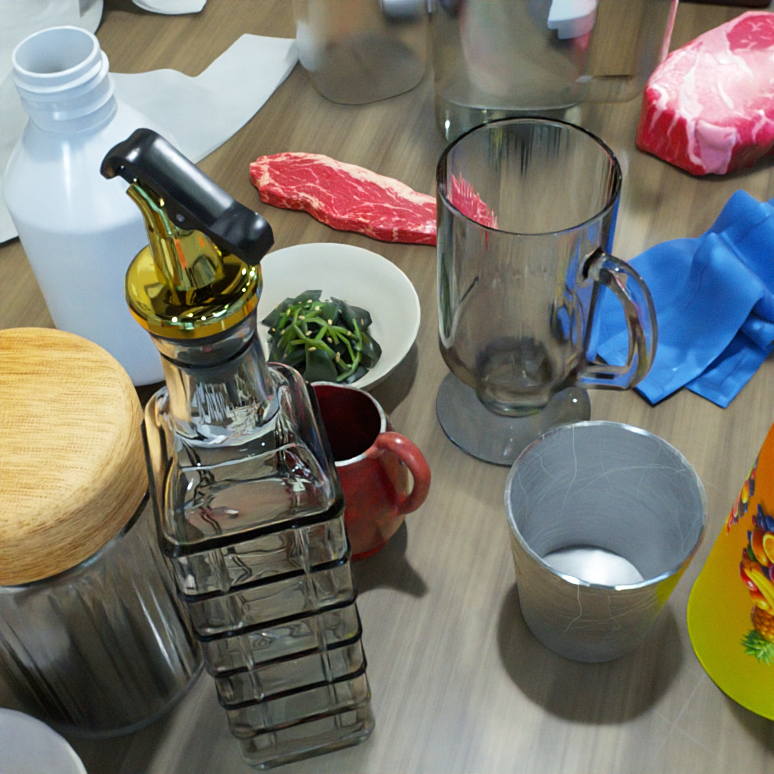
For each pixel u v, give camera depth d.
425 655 0.447
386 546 0.480
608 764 0.416
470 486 0.497
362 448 0.480
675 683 0.434
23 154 0.459
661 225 0.597
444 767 0.418
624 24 0.716
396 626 0.455
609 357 0.534
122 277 0.480
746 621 0.397
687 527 0.411
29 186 0.458
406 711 0.432
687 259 0.556
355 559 0.472
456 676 0.440
